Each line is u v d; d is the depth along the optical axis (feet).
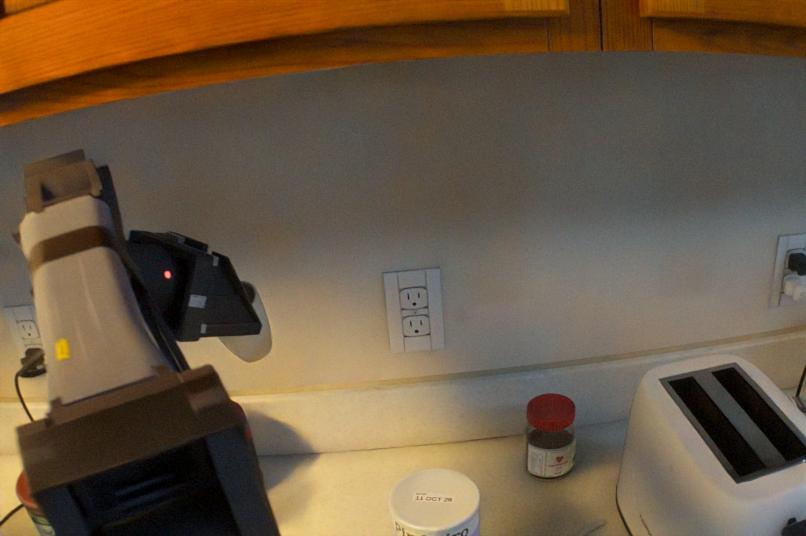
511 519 2.467
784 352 2.874
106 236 1.083
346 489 2.717
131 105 2.337
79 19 1.227
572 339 2.837
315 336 2.771
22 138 2.349
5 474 2.789
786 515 1.581
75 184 1.222
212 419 0.745
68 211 1.119
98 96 1.364
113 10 1.228
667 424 1.967
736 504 1.597
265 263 2.629
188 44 1.274
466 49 1.374
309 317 2.734
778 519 1.580
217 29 1.266
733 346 2.850
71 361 0.809
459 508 1.912
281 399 2.827
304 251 2.616
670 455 1.914
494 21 1.350
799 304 2.840
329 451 2.946
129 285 1.004
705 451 1.808
